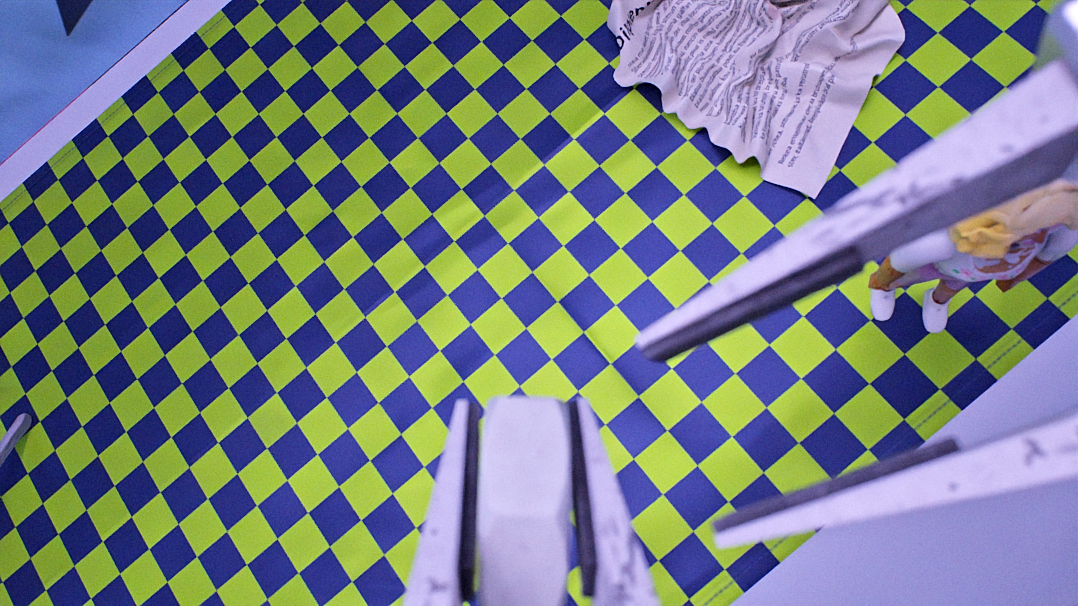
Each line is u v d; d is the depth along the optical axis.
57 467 0.379
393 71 0.389
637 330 0.332
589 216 0.348
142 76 0.425
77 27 0.400
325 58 0.400
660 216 0.341
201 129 0.407
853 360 0.310
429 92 0.382
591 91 0.362
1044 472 0.073
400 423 0.345
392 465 0.342
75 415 0.383
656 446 0.319
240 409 0.364
